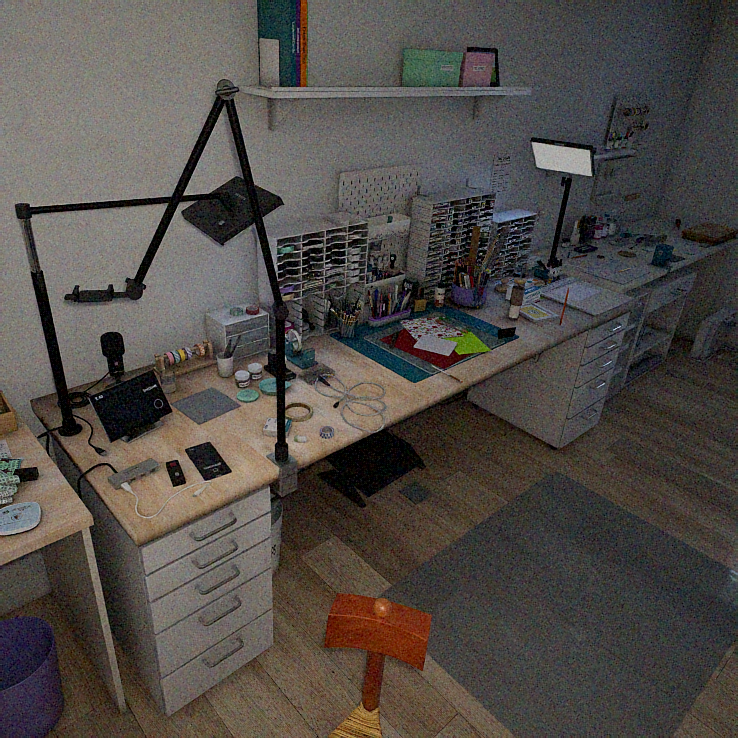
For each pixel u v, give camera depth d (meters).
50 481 1.477
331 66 2.063
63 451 1.718
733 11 3.735
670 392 3.634
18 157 1.545
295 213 2.198
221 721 1.752
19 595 2.031
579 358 2.760
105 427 1.603
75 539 1.505
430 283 2.642
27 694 1.573
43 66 1.507
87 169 1.665
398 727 1.767
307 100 2.050
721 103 3.913
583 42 2.982
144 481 1.512
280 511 2.191
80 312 1.805
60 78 1.541
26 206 1.381
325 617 2.082
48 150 1.584
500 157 2.883
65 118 1.582
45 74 1.516
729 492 2.826
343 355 2.173
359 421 1.805
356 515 2.533
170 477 1.516
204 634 1.677
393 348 2.223
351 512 2.547
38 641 1.744
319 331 2.318
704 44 3.856
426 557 2.351
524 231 3.014
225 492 1.494
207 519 1.512
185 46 1.716
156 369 1.980
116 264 1.822
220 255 2.053
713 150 4.019
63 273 1.729
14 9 1.427
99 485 1.489
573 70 3.016
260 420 1.778
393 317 2.435
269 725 1.750
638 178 3.965
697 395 3.621
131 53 1.629
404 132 2.407
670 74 3.708
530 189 3.167
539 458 2.966
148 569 1.443
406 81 2.245
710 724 1.838
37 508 1.375
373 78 2.202
